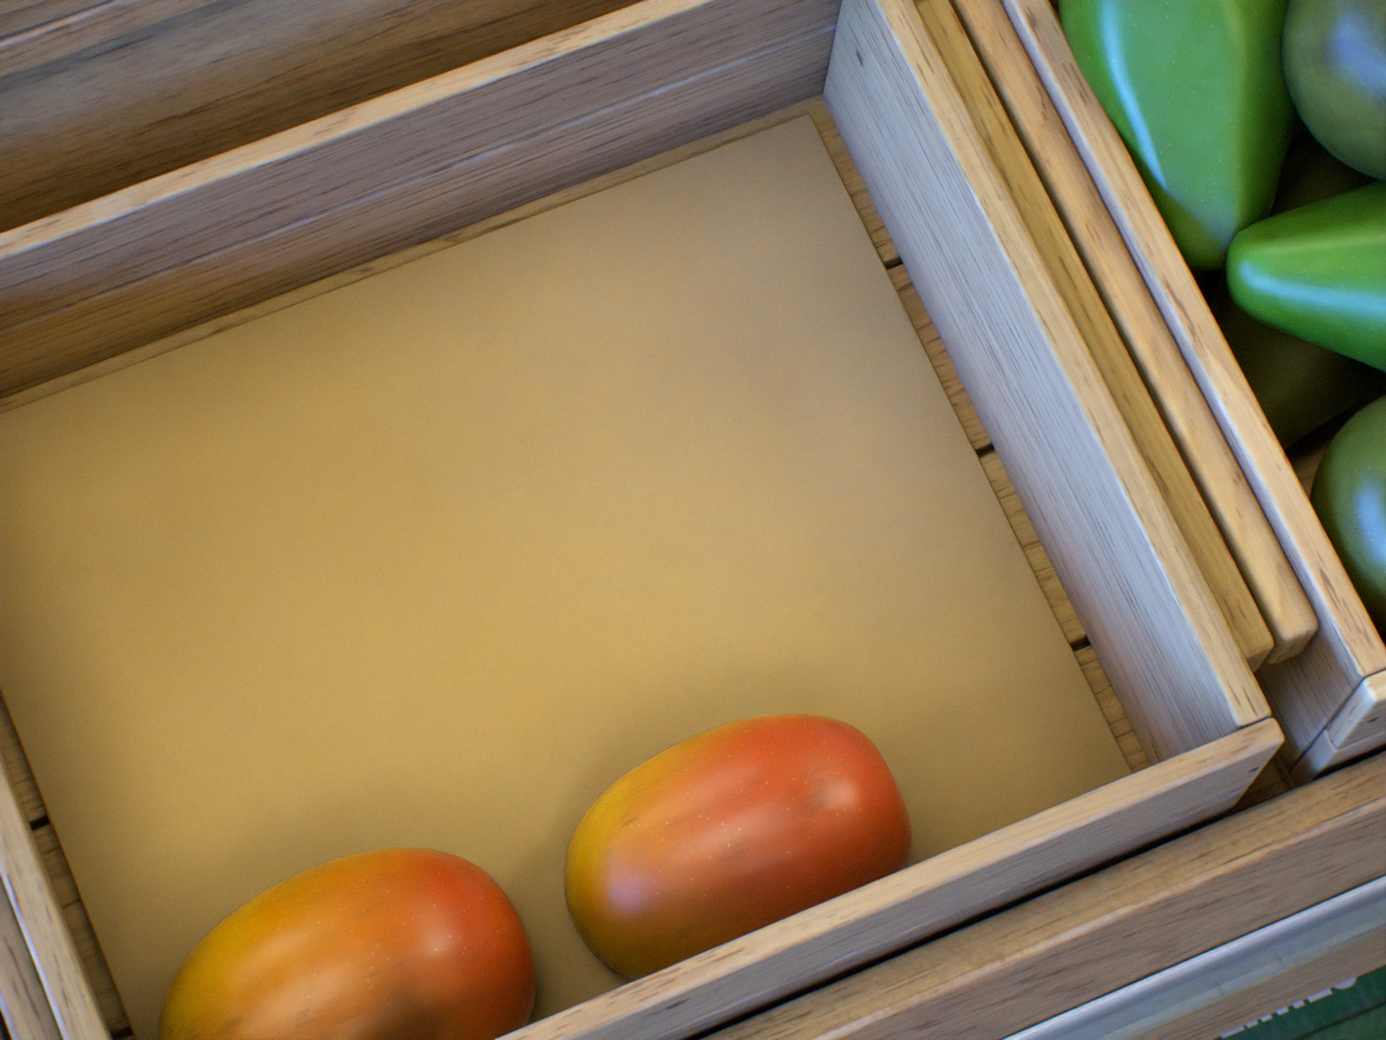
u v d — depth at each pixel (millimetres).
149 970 1150
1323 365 1186
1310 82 1121
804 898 1113
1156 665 1146
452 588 1199
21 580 1192
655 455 1220
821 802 1114
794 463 1221
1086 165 1161
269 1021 1079
